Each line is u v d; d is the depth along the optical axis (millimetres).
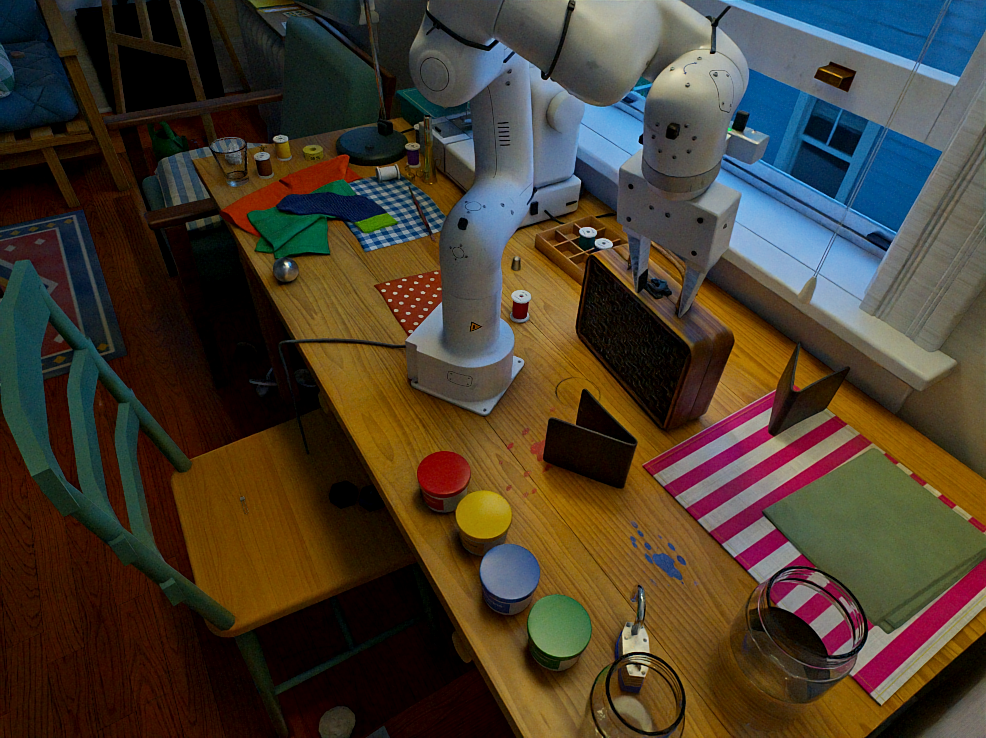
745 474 846
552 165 1192
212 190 1322
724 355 819
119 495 1659
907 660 680
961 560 762
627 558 757
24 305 817
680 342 800
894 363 869
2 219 2541
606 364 979
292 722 1294
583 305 989
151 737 1268
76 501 669
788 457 869
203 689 1333
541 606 661
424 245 1207
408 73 2002
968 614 719
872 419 929
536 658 659
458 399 915
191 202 1599
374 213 1268
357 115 1702
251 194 1272
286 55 1979
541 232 1199
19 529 1581
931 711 799
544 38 572
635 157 695
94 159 2912
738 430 900
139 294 2241
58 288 2242
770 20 975
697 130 572
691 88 558
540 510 799
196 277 1675
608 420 805
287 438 1236
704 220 653
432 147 1398
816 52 932
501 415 910
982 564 764
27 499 1642
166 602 1462
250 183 1348
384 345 1000
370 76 1664
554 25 564
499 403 926
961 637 704
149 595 1472
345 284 1114
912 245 842
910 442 901
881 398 961
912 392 935
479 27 599
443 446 866
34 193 2687
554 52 576
